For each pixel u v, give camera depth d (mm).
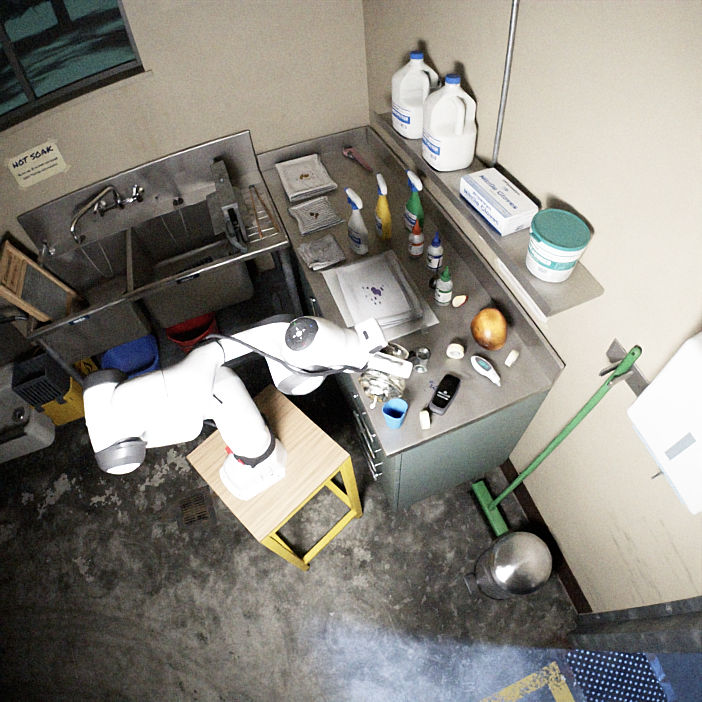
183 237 2173
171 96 1729
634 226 870
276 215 1935
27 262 1765
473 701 1504
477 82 1214
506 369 1433
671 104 650
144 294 1743
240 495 1297
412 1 1330
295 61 1818
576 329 1214
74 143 1692
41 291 1804
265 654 1678
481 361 1423
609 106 798
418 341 1521
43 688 1522
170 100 1742
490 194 1171
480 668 1586
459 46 1212
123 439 775
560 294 1037
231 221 1746
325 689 1581
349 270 1671
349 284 1628
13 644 1638
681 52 576
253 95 1878
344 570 1889
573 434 1393
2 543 1962
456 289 1644
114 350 2288
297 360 843
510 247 1139
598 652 1550
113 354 2296
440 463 1587
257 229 1903
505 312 1541
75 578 1871
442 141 1259
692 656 1447
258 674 1625
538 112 1024
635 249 892
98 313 1713
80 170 1801
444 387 1389
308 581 1867
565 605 1699
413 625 1724
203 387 804
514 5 886
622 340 1033
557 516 1663
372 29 1720
